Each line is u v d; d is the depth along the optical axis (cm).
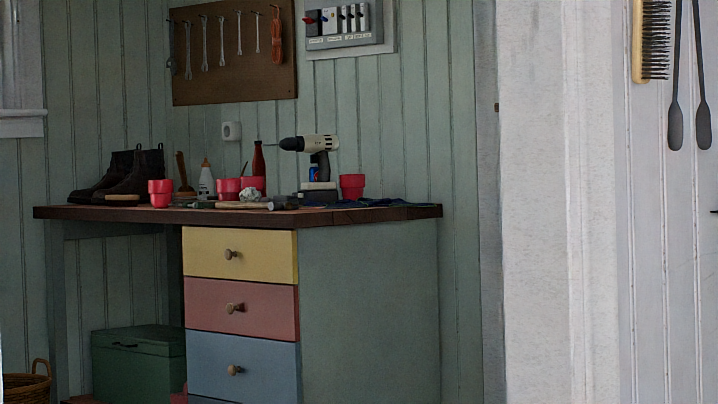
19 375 533.6
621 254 272.2
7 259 545.2
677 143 275.8
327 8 498.1
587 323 264.8
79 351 563.7
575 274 263.6
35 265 552.2
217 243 463.1
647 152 276.3
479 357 462.3
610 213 267.7
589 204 264.6
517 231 272.4
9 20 545.7
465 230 464.3
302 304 437.2
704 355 287.0
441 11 467.6
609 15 266.8
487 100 452.4
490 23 449.8
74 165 561.5
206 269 468.2
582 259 263.4
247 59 541.6
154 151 544.3
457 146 465.1
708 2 286.6
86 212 519.1
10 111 541.6
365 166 498.3
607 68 266.7
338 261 445.3
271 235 442.3
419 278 465.0
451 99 466.3
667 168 279.7
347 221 444.6
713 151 288.0
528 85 268.7
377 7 483.6
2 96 552.5
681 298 282.6
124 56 574.4
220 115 558.6
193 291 474.2
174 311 577.3
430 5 471.2
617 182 271.3
